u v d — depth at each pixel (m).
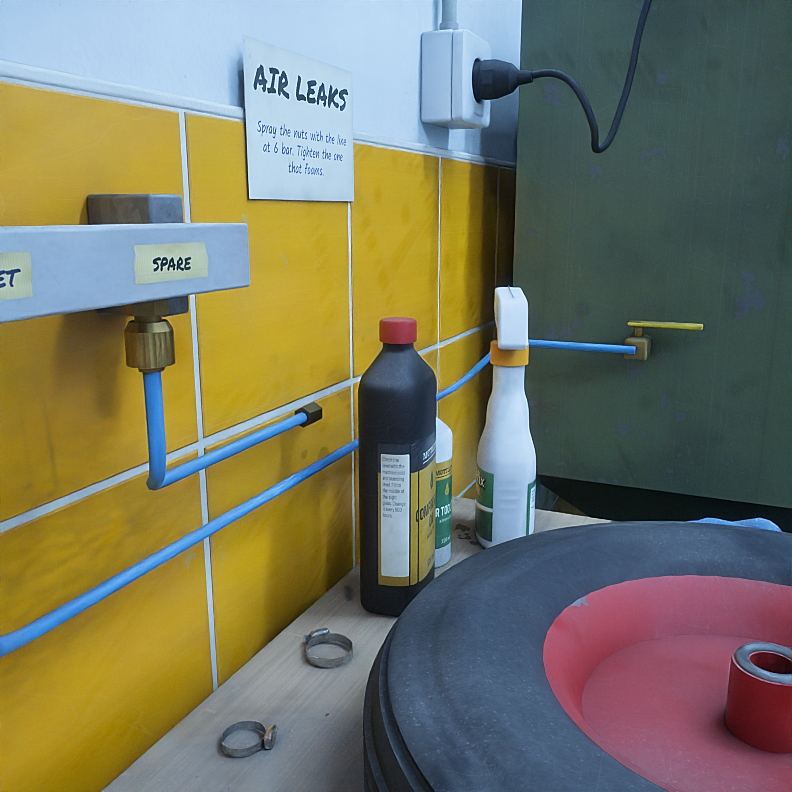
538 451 0.949
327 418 0.644
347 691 0.490
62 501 0.398
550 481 0.988
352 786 0.409
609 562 0.473
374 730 0.351
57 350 0.385
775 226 0.797
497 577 0.441
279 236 0.555
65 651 0.407
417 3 0.750
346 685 0.496
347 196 0.637
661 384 0.874
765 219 0.799
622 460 0.909
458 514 0.777
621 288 0.871
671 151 0.822
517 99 1.077
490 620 0.400
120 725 0.450
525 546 0.487
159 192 0.440
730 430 0.854
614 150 0.844
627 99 0.782
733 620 0.460
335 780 0.413
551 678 0.371
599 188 0.859
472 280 0.949
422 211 0.788
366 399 0.549
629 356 0.831
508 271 1.086
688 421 0.870
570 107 0.854
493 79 0.766
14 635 0.335
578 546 0.486
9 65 0.347
